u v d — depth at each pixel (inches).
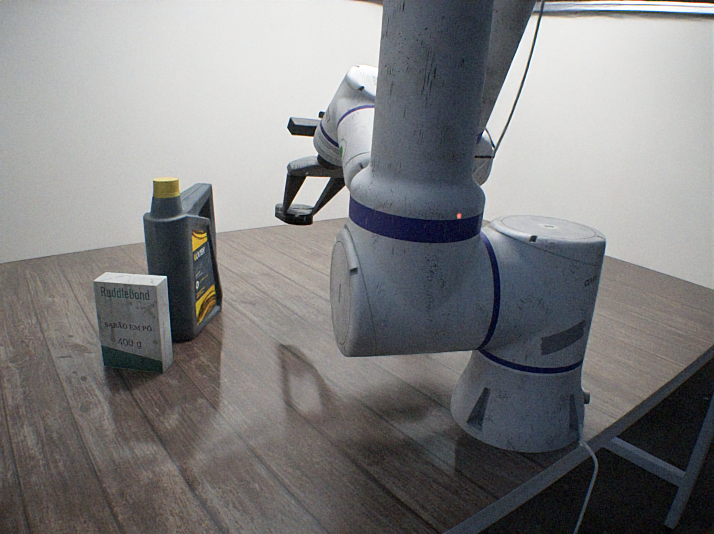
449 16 19.70
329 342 39.54
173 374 33.67
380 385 34.01
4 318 39.42
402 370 36.02
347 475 25.54
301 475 25.34
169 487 23.65
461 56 20.49
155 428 27.98
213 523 21.76
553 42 67.47
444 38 20.06
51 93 50.72
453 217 22.61
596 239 25.82
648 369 37.03
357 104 34.75
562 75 67.49
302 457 26.69
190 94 60.17
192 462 25.59
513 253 25.69
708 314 48.25
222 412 30.05
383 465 26.41
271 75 65.53
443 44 20.16
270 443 27.63
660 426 85.82
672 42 54.47
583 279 25.66
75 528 20.26
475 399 29.07
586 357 38.77
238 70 62.76
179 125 60.52
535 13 68.64
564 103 68.14
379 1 71.44
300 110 69.45
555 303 25.73
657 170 59.48
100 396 30.40
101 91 53.94
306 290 49.51
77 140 53.96
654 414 89.60
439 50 20.26
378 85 22.53
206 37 59.11
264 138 67.59
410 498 24.12
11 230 52.14
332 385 33.72
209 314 41.80
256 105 65.58
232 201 67.48
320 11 66.70
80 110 53.19
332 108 36.89
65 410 28.57
